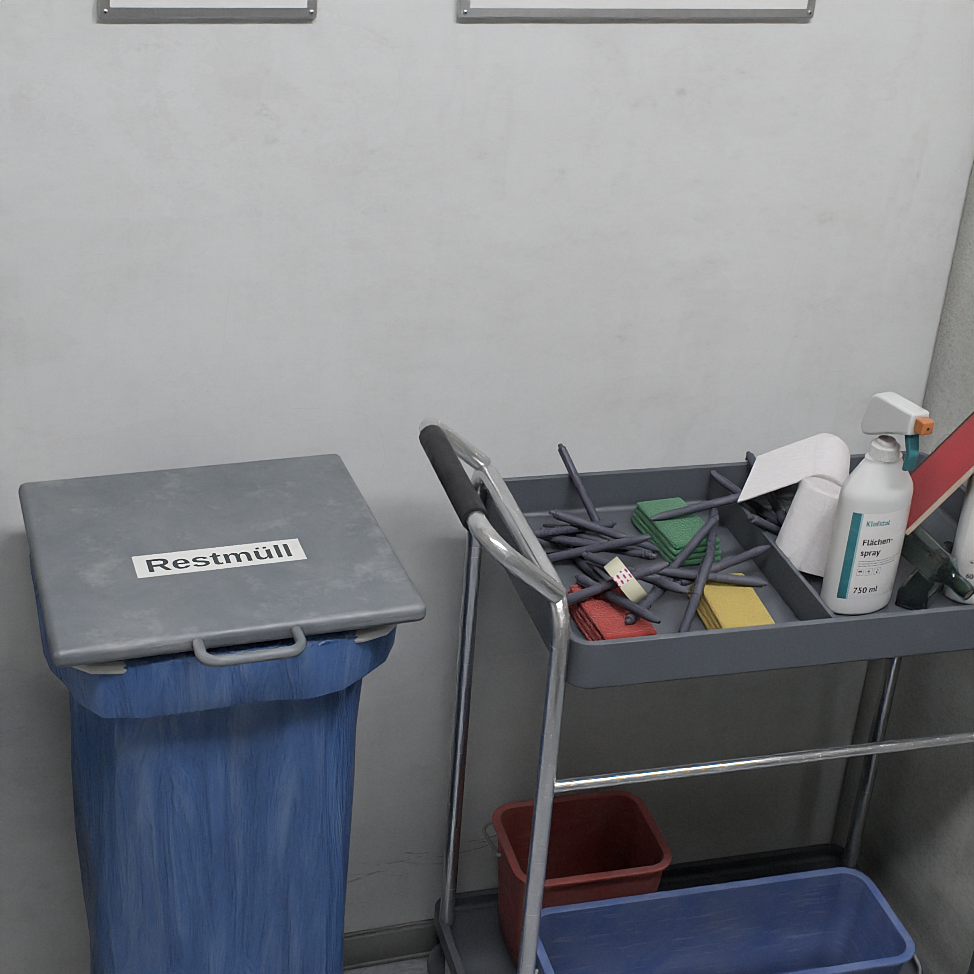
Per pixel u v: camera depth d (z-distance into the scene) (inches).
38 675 82.37
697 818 100.85
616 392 84.67
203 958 74.03
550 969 81.53
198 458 79.37
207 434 78.91
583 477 81.79
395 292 78.35
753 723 98.50
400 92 73.83
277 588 67.46
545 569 69.49
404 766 92.09
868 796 96.43
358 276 77.40
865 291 86.32
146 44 69.57
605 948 87.09
